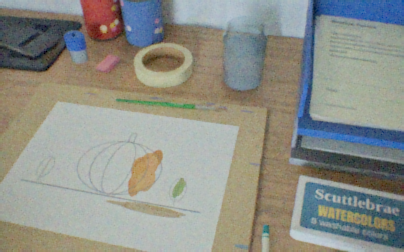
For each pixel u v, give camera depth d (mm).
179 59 767
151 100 677
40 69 751
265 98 689
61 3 902
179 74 706
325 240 480
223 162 576
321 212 503
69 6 903
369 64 636
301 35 821
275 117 655
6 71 760
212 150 593
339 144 601
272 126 641
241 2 802
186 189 544
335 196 520
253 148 596
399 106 565
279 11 796
